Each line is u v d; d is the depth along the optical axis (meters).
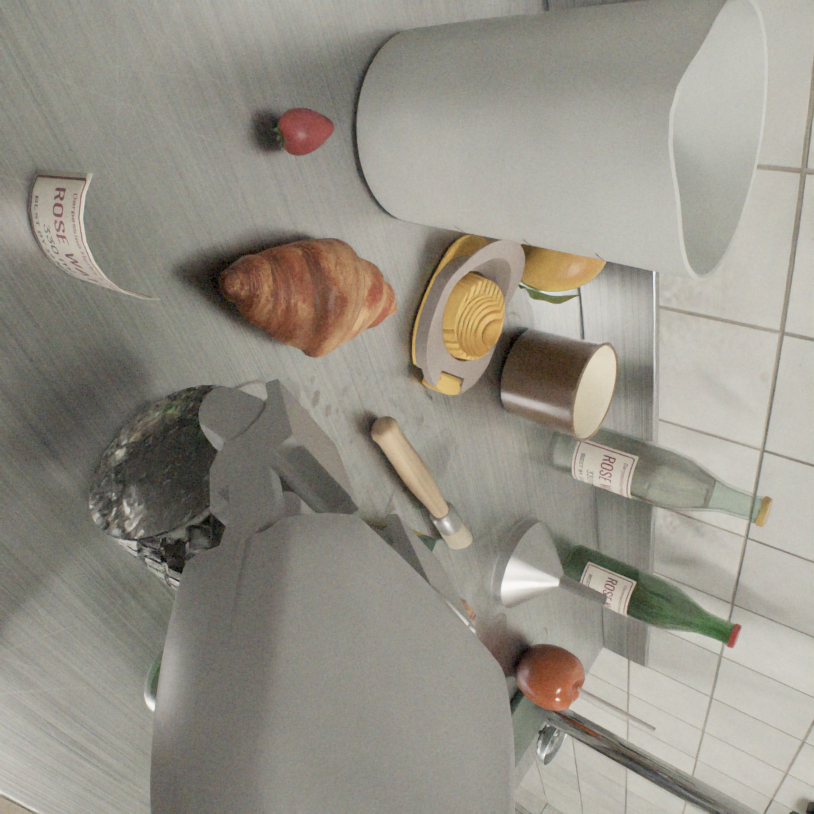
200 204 0.310
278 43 0.316
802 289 0.516
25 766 0.316
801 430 0.605
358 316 0.367
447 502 0.544
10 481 0.275
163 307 0.311
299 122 0.315
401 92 0.339
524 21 0.312
